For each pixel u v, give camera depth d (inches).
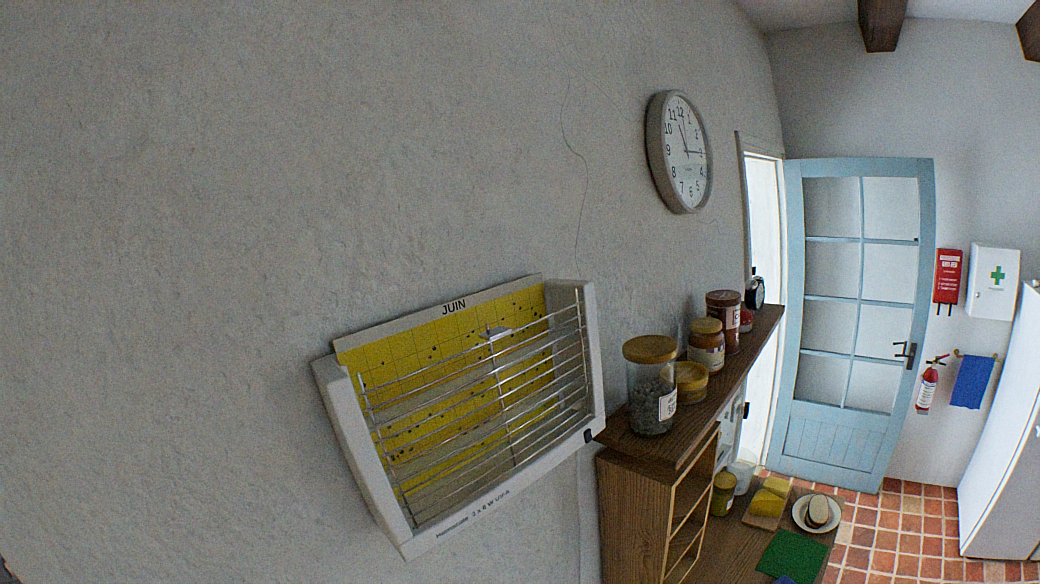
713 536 37.93
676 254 31.48
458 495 14.97
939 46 33.28
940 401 49.60
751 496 42.44
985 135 31.60
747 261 46.38
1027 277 28.63
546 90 19.96
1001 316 33.38
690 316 34.53
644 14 26.94
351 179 13.37
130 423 7.64
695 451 23.25
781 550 31.83
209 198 9.74
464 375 15.32
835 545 51.39
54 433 5.04
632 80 25.58
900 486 55.81
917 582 30.16
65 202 5.63
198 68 8.47
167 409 8.78
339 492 13.37
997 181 31.95
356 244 13.76
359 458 11.08
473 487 15.44
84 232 6.37
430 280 16.10
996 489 23.97
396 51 13.80
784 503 38.34
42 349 5.04
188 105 8.56
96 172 6.45
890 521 48.57
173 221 8.89
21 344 4.25
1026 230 27.52
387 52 13.54
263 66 10.21
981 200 36.46
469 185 17.08
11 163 3.32
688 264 33.39
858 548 47.30
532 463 16.73
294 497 12.02
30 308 4.65
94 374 6.73
